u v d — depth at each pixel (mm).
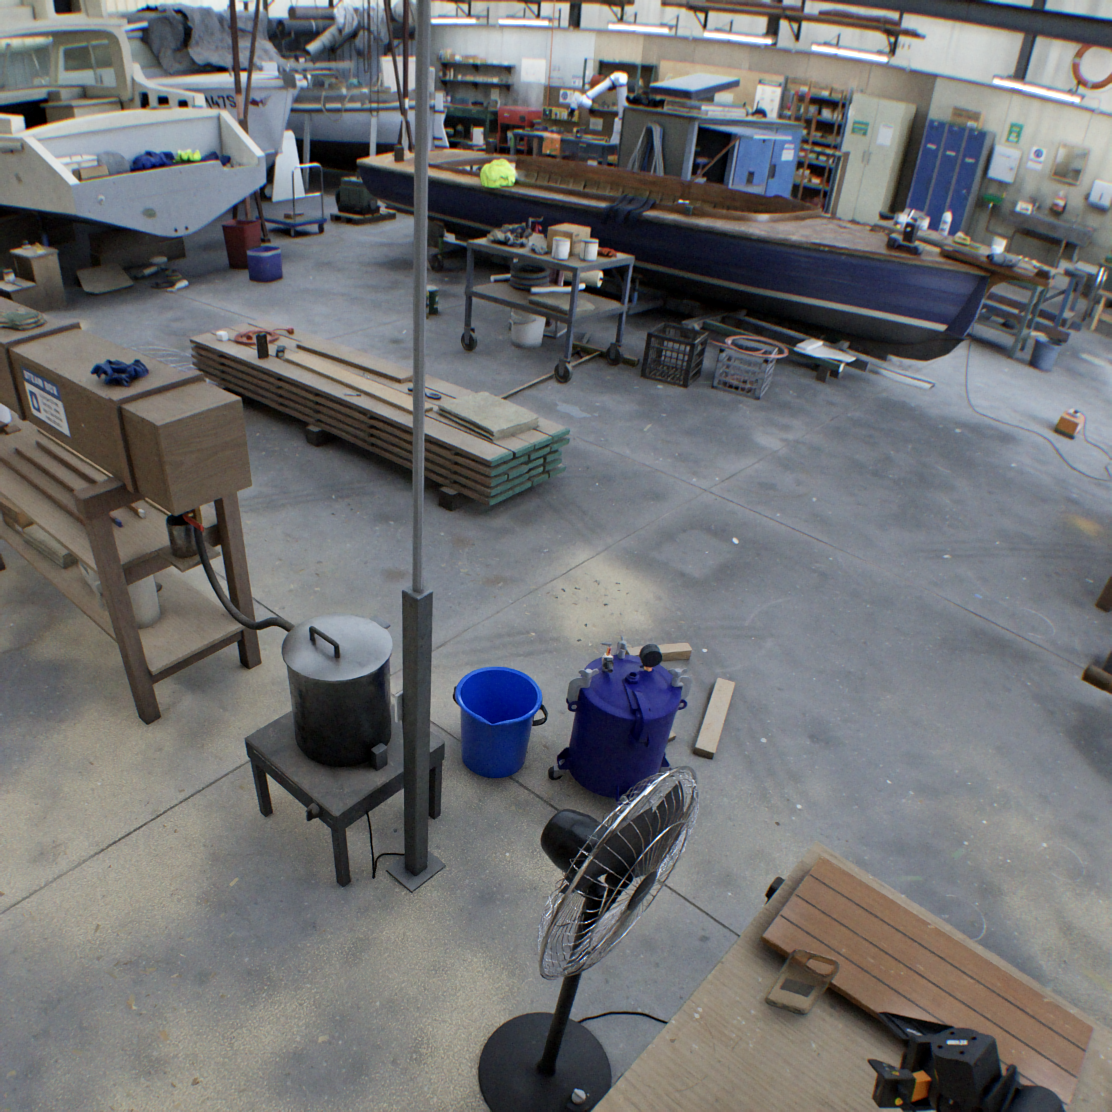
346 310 6461
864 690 3067
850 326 5584
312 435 4453
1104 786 2717
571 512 3997
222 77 8372
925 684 3110
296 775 2222
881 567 3752
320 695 2049
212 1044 1988
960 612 3505
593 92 9472
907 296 5166
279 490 4090
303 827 2507
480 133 11109
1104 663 3280
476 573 3564
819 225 5413
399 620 3296
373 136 10358
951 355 6563
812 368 5857
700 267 5596
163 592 3018
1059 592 3696
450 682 3023
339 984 2124
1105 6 7920
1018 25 3942
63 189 5920
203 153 7053
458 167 7301
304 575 3520
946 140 9760
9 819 2488
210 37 8979
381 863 2416
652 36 12150
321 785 2198
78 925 2221
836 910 1383
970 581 3711
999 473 4707
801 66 10874
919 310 5231
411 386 4338
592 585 3524
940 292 5087
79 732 2782
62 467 2990
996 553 3936
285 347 4779
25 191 6303
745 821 2568
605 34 12662
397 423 3988
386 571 3557
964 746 2852
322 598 3396
